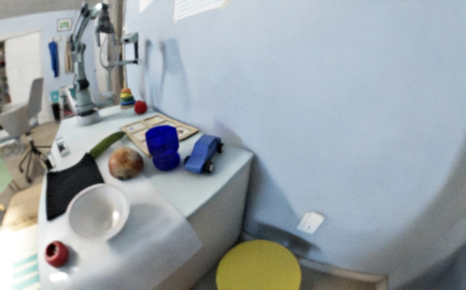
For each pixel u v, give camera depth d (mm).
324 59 258
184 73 557
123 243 130
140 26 754
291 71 313
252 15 334
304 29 268
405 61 137
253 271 263
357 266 201
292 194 374
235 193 382
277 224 435
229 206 371
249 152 416
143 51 773
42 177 592
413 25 102
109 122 591
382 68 178
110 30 426
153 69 724
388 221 163
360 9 175
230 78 426
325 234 308
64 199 155
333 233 288
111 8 1386
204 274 365
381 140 199
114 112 734
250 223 531
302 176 345
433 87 94
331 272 269
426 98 111
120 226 129
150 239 153
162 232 170
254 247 351
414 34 106
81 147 359
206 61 470
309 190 336
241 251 340
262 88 370
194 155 339
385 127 191
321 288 220
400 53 142
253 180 461
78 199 143
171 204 234
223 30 400
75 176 229
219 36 414
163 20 580
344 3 193
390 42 152
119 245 124
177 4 498
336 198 283
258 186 453
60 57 1769
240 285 219
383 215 179
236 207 421
